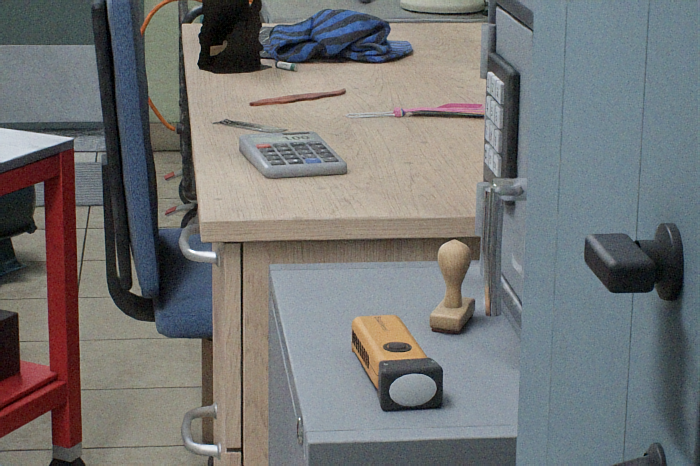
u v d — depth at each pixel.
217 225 1.767
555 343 0.819
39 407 2.806
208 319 2.431
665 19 0.633
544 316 0.841
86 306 3.936
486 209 1.431
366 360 1.433
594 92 0.739
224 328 1.814
